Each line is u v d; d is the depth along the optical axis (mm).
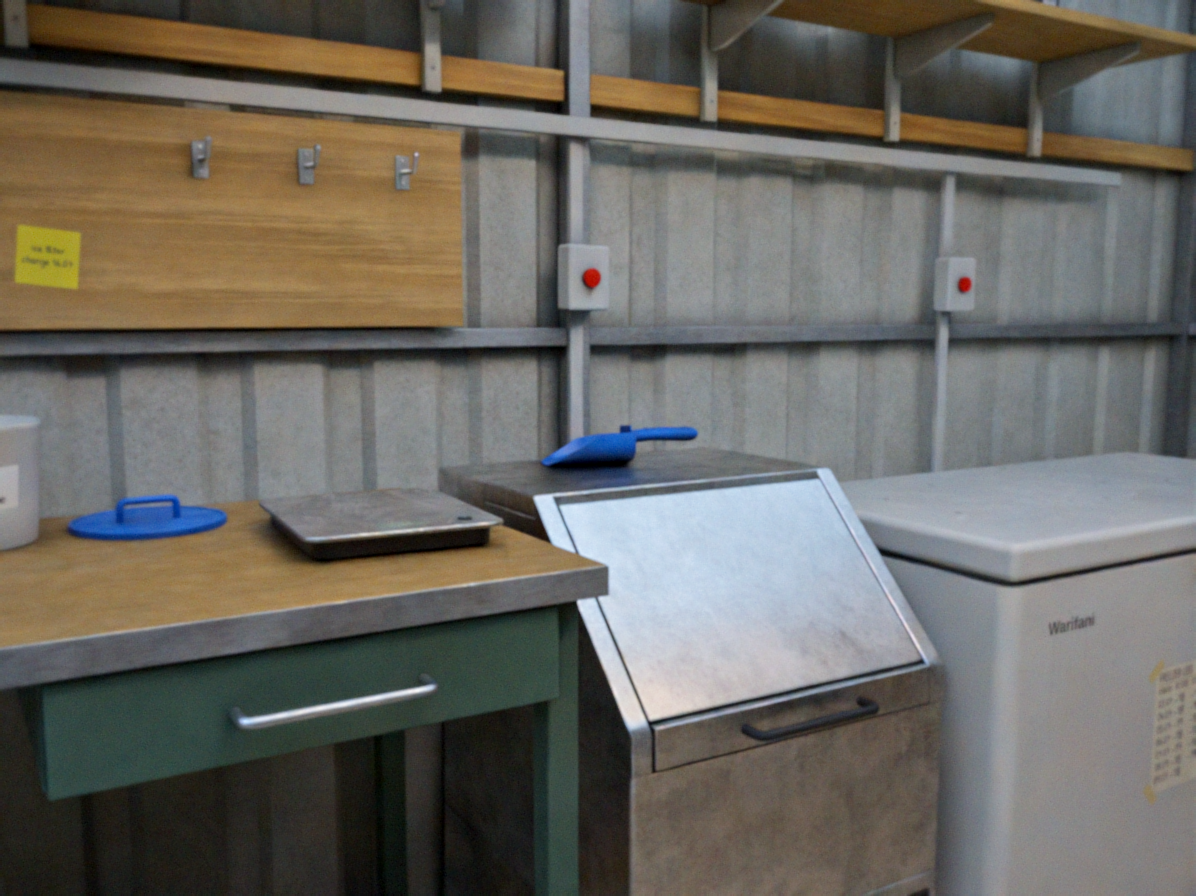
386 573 1200
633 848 1360
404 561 1258
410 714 1150
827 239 2254
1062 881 1732
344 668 1107
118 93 1502
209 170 1573
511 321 1910
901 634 1622
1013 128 2453
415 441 1843
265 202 1617
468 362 1893
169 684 1022
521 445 1946
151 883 1700
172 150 1545
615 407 2037
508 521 1591
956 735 1697
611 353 2020
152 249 1546
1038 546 1609
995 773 1643
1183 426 2890
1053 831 1706
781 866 1490
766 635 1523
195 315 1584
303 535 1243
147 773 1020
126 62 1559
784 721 1461
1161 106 2787
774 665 1495
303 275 1657
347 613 1091
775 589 1583
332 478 1793
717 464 1830
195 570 1214
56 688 973
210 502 1697
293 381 1728
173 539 1377
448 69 1769
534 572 1205
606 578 1243
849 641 1574
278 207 1627
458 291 1787
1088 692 1713
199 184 1568
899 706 1571
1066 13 2081
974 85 2421
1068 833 1726
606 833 1408
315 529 1277
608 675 1384
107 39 1515
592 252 1873
